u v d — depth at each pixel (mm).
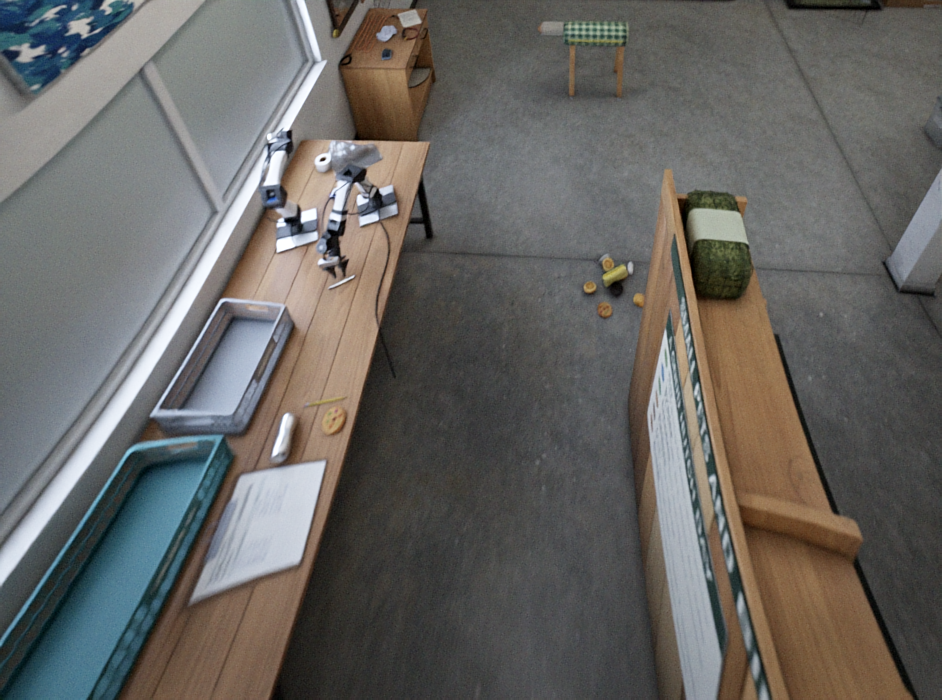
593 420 2975
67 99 1909
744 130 4583
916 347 3262
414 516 2709
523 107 4833
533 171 4280
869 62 5236
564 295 3512
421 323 3395
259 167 3123
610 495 2743
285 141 2893
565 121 4690
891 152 4376
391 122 4435
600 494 2746
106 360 3322
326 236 2698
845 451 2894
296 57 5475
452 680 2434
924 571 2675
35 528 2060
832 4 5948
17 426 3172
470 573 2581
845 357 3208
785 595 1366
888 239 3783
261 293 2748
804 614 1355
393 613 2532
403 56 4190
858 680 1323
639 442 2583
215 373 2470
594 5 6085
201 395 2410
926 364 3201
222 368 2483
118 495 2232
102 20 1992
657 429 2084
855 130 4564
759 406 1604
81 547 2094
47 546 2131
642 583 2559
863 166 4272
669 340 1869
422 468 2836
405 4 5803
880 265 3637
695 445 1532
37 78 1769
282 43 5663
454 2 6195
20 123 1770
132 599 2063
